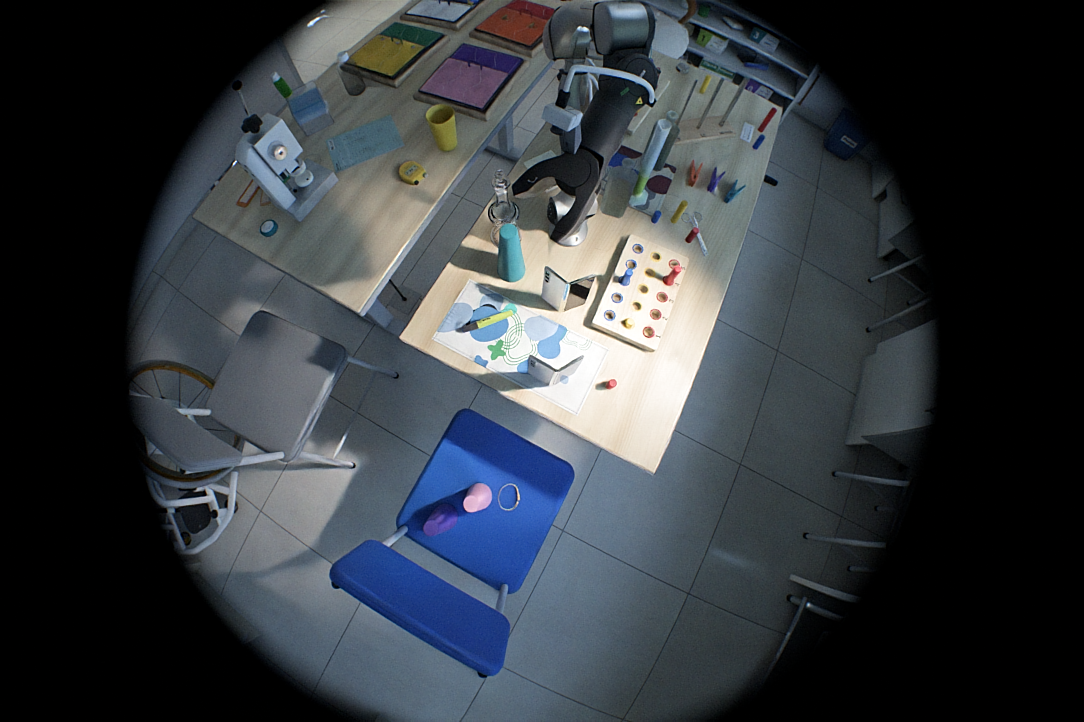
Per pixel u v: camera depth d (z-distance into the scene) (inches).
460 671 50.61
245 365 44.73
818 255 71.82
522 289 36.13
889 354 55.96
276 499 56.82
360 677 49.58
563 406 32.95
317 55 87.09
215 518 49.99
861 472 59.63
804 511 57.84
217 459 30.64
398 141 38.13
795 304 68.46
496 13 43.61
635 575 55.10
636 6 15.55
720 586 54.60
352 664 50.14
